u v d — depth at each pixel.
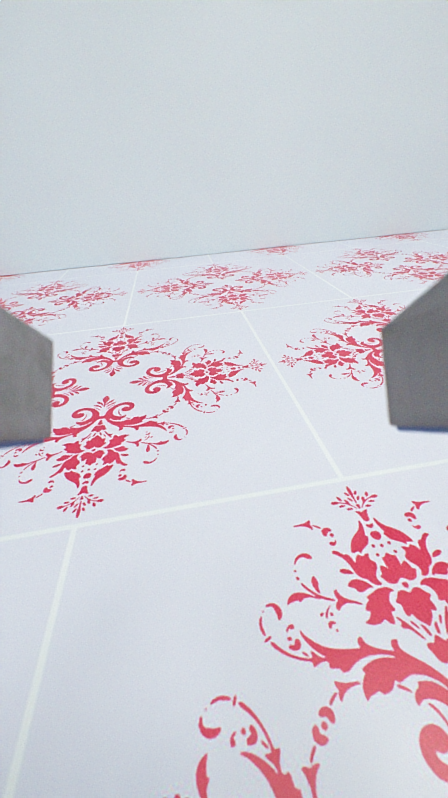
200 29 0.448
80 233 0.548
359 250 0.541
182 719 0.089
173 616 0.110
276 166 0.543
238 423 0.192
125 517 0.144
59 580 0.123
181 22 0.442
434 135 0.555
